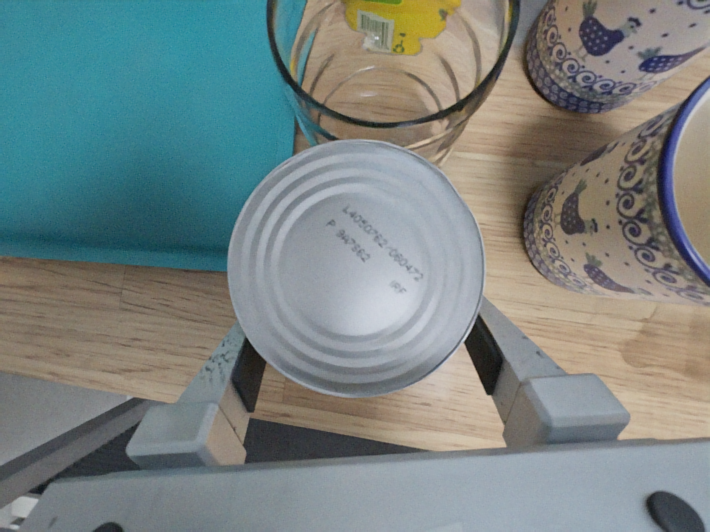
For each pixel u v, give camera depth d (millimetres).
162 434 68
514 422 76
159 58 201
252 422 775
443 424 182
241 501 53
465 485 51
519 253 182
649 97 180
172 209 196
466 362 183
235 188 194
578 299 179
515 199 184
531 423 68
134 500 54
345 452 756
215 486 55
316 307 89
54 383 810
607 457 53
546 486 50
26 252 174
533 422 67
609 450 53
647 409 174
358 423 186
